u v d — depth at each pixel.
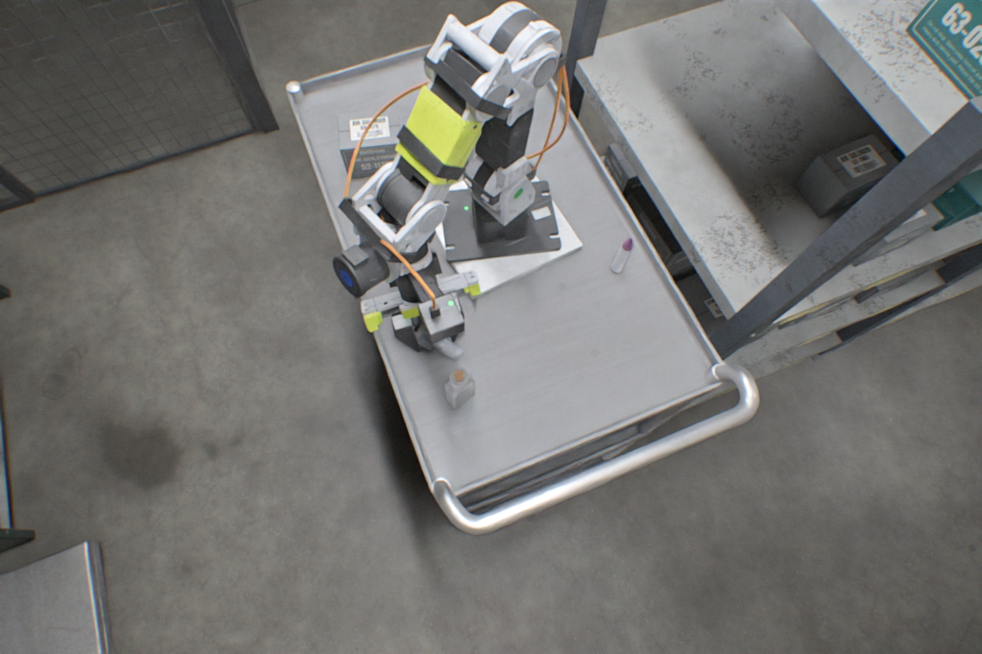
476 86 0.545
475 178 0.758
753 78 0.999
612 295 0.869
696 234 0.877
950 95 0.492
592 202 0.934
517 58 0.566
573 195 0.939
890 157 0.842
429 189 0.618
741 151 0.938
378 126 0.898
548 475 1.084
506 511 0.664
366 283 0.675
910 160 0.500
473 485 0.739
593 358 0.830
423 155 0.602
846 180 0.826
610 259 0.893
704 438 0.703
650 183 0.924
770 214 0.891
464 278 0.779
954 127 0.456
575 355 0.832
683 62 1.013
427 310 0.639
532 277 0.881
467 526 0.658
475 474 0.766
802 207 0.896
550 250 0.879
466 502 1.086
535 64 0.571
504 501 1.419
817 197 0.875
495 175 0.741
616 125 0.962
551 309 0.860
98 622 1.381
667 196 0.903
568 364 0.826
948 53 0.491
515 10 0.570
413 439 0.762
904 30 0.521
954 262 1.234
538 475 1.105
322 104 1.012
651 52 1.022
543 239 0.882
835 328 1.227
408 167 0.627
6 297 1.790
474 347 0.836
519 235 0.872
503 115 0.594
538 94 1.022
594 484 0.679
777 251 0.866
